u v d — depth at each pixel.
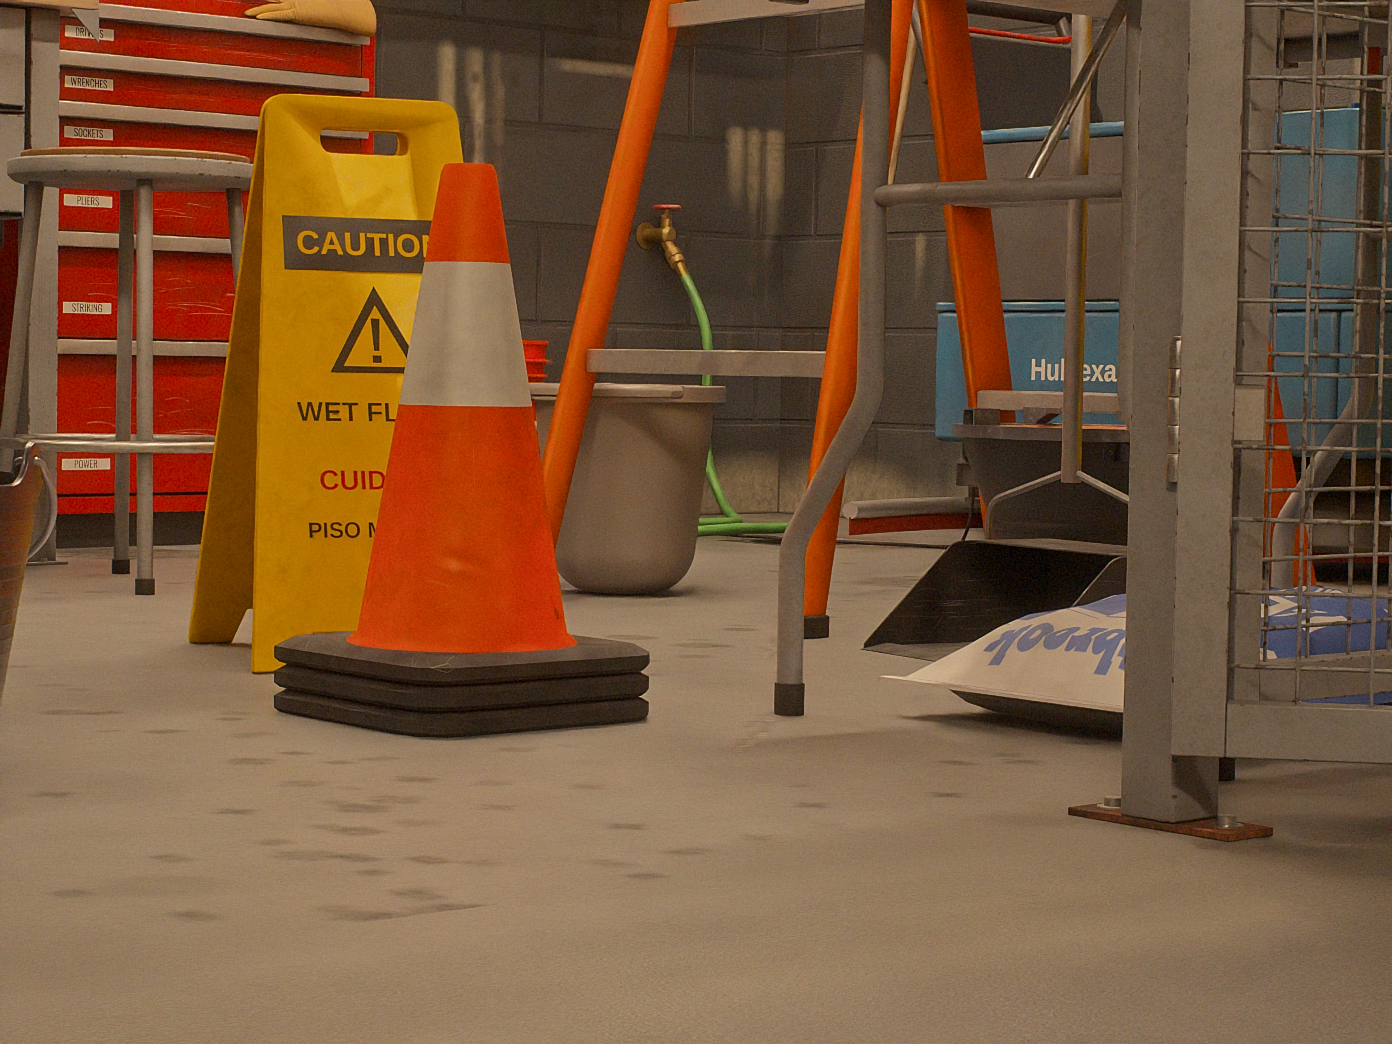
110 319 4.888
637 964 1.585
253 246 3.194
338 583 3.048
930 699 2.885
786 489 6.481
